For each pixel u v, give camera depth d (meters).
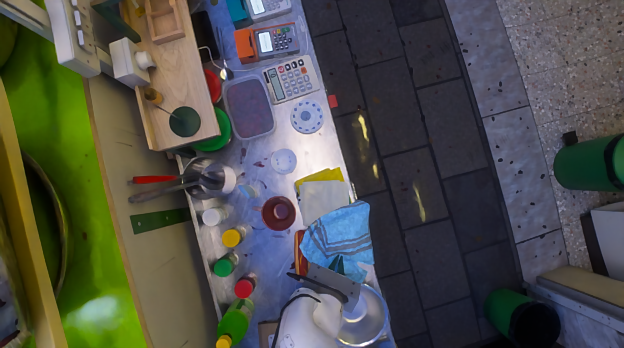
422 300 1.852
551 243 1.865
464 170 1.877
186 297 0.856
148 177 0.751
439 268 1.859
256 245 0.984
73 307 0.619
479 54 1.901
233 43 1.004
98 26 0.747
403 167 1.877
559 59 1.903
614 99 1.896
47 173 0.627
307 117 0.988
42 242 0.622
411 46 1.901
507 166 1.879
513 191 1.874
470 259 1.860
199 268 0.996
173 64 0.794
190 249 0.967
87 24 0.557
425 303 1.852
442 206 1.870
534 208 1.871
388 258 1.859
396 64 1.897
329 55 1.897
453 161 1.879
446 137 1.883
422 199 1.871
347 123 1.884
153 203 0.817
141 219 0.736
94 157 0.629
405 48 1.900
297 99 0.999
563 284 1.643
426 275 1.857
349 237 0.928
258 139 0.994
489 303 1.794
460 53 1.903
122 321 0.619
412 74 1.894
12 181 0.419
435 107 1.889
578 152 1.676
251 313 0.916
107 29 0.791
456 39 1.906
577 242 1.865
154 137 0.783
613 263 1.713
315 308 0.684
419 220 1.867
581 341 1.475
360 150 1.879
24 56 0.636
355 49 1.898
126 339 0.617
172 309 0.765
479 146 1.882
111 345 0.617
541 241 1.865
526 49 1.903
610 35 1.909
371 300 0.964
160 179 0.773
